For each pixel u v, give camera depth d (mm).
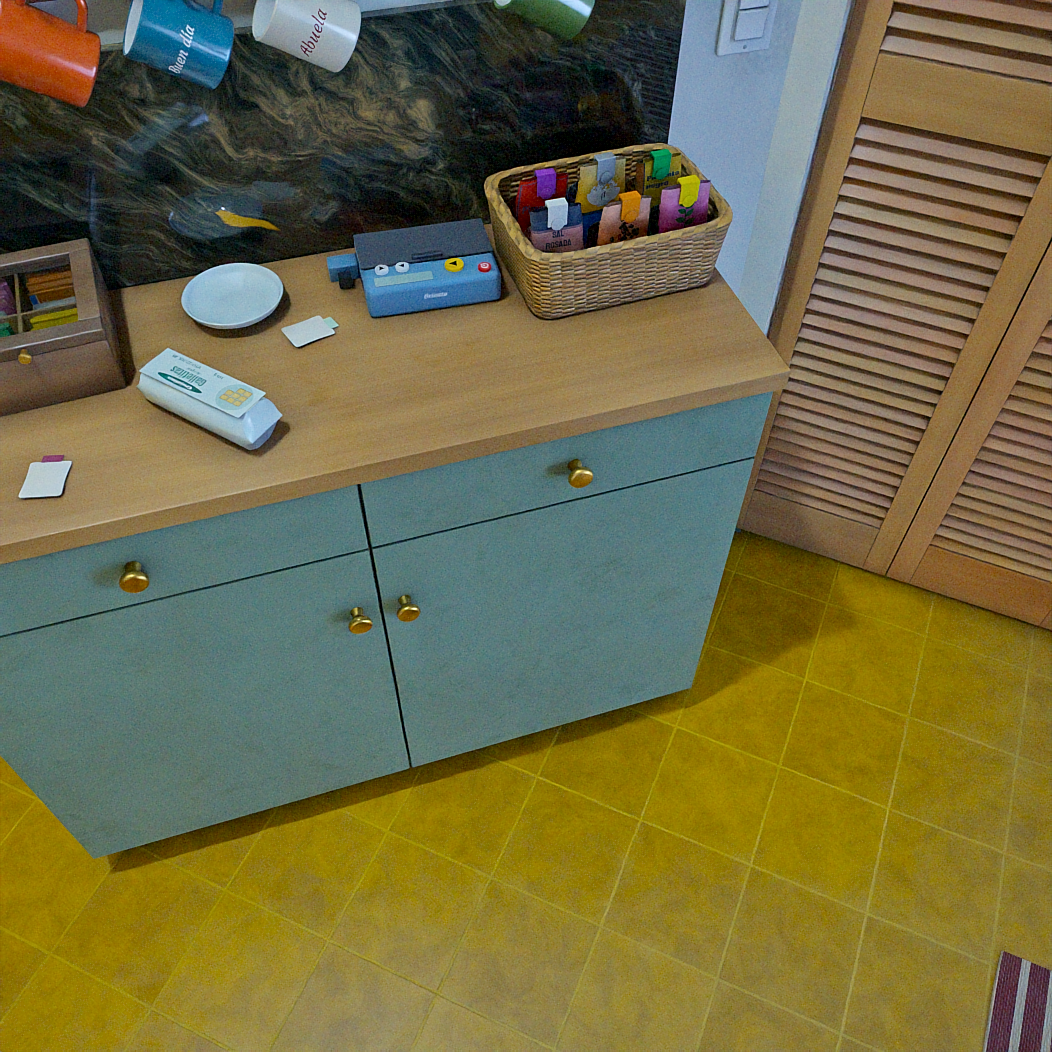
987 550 1912
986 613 2019
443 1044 1502
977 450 1736
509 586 1368
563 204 1137
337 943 1594
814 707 1877
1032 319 1519
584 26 1195
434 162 1269
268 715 1425
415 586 1300
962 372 1636
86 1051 1491
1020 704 1885
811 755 1813
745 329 1221
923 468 1814
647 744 1824
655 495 1313
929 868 1682
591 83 1254
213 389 1061
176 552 1111
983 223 1448
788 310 1687
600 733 1838
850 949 1596
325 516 1142
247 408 1043
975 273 1514
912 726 1853
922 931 1615
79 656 1195
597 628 1529
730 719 1859
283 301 1248
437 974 1566
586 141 1315
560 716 1718
